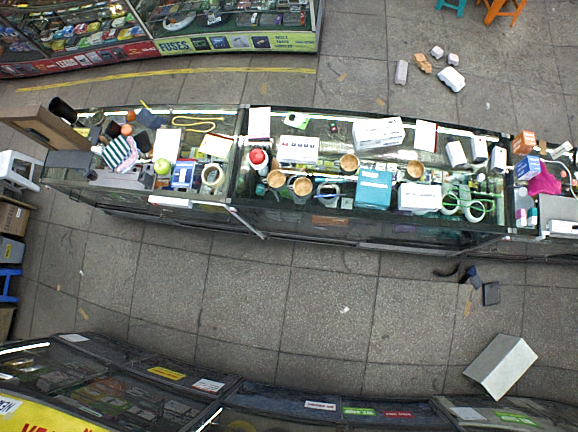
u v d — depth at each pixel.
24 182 2.573
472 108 2.423
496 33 2.600
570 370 1.801
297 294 2.233
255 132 1.513
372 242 1.943
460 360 1.951
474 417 1.407
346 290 2.198
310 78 2.664
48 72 3.141
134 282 2.397
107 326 2.328
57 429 0.921
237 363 2.152
